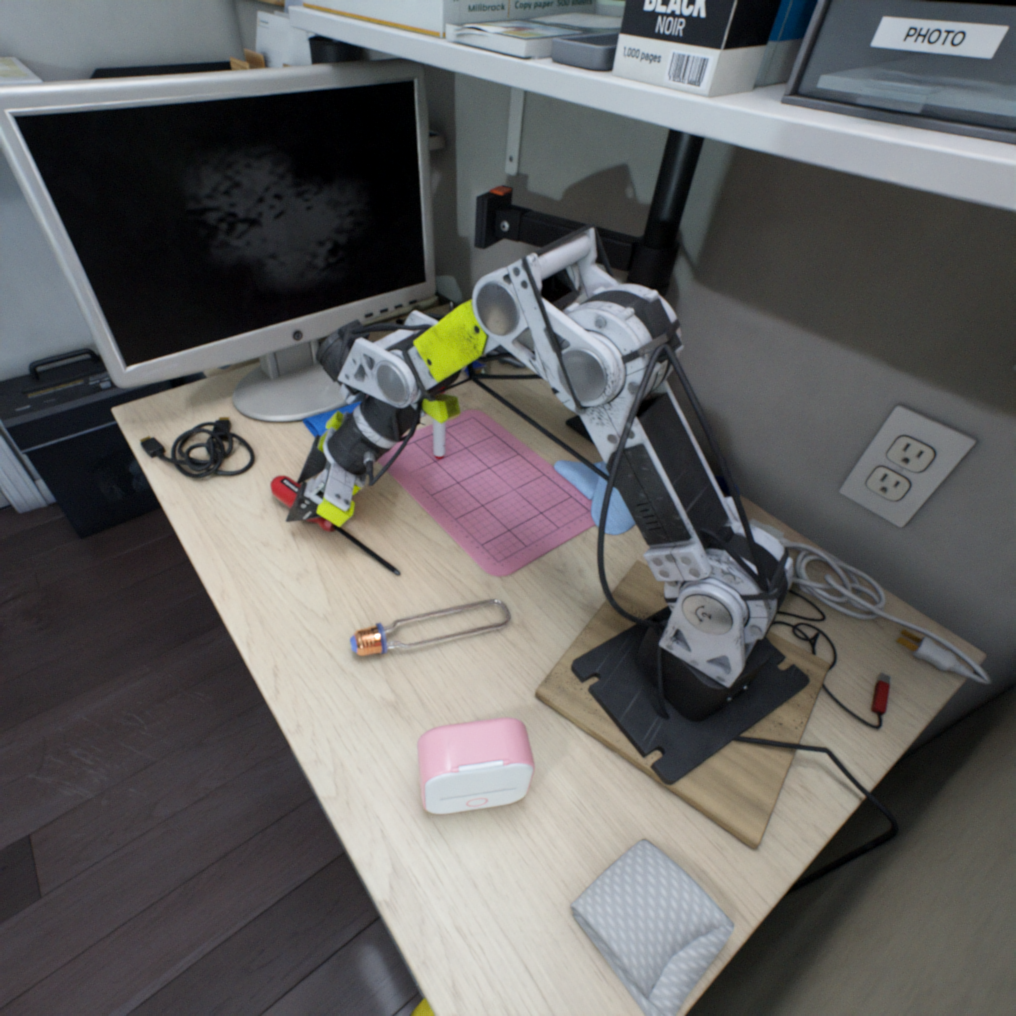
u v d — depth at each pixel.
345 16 0.620
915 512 0.588
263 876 1.074
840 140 0.307
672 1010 0.377
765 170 0.575
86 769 1.202
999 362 0.494
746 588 0.404
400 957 0.995
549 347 0.388
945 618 0.613
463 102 0.868
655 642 0.494
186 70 1.323
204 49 1.340
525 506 0.703
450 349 0.458
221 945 1.001
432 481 0.731
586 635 0.565
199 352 0.746
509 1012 0.378
